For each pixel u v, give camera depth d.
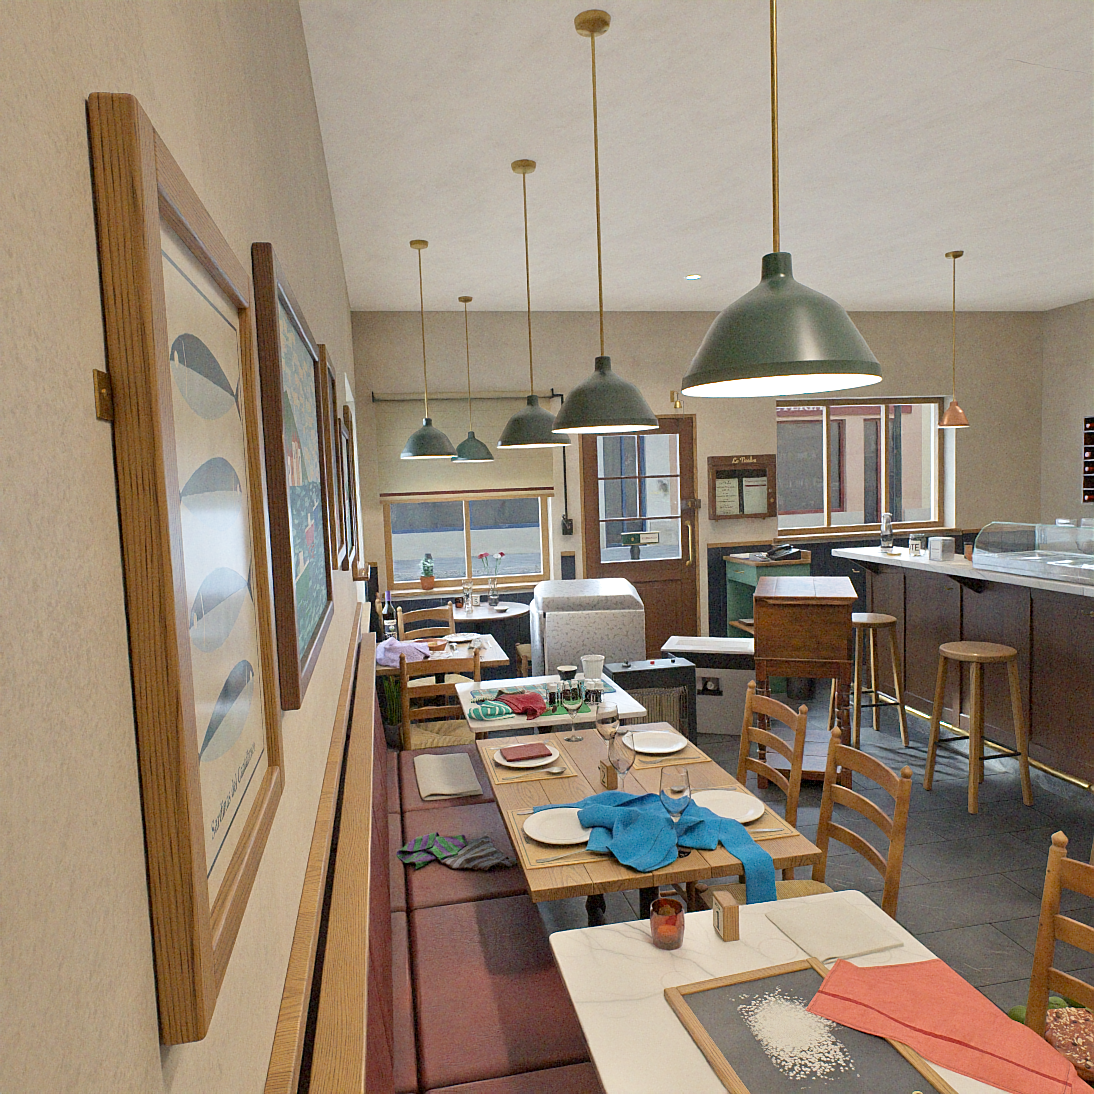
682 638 5.456
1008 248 4.718
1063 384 6.621
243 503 0.749
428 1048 1.696
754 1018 1.320
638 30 2.246
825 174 3.409
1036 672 4.053
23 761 0.307
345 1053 0.924
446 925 2.162
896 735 4.934
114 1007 0.389
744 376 1.141
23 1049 0.295
